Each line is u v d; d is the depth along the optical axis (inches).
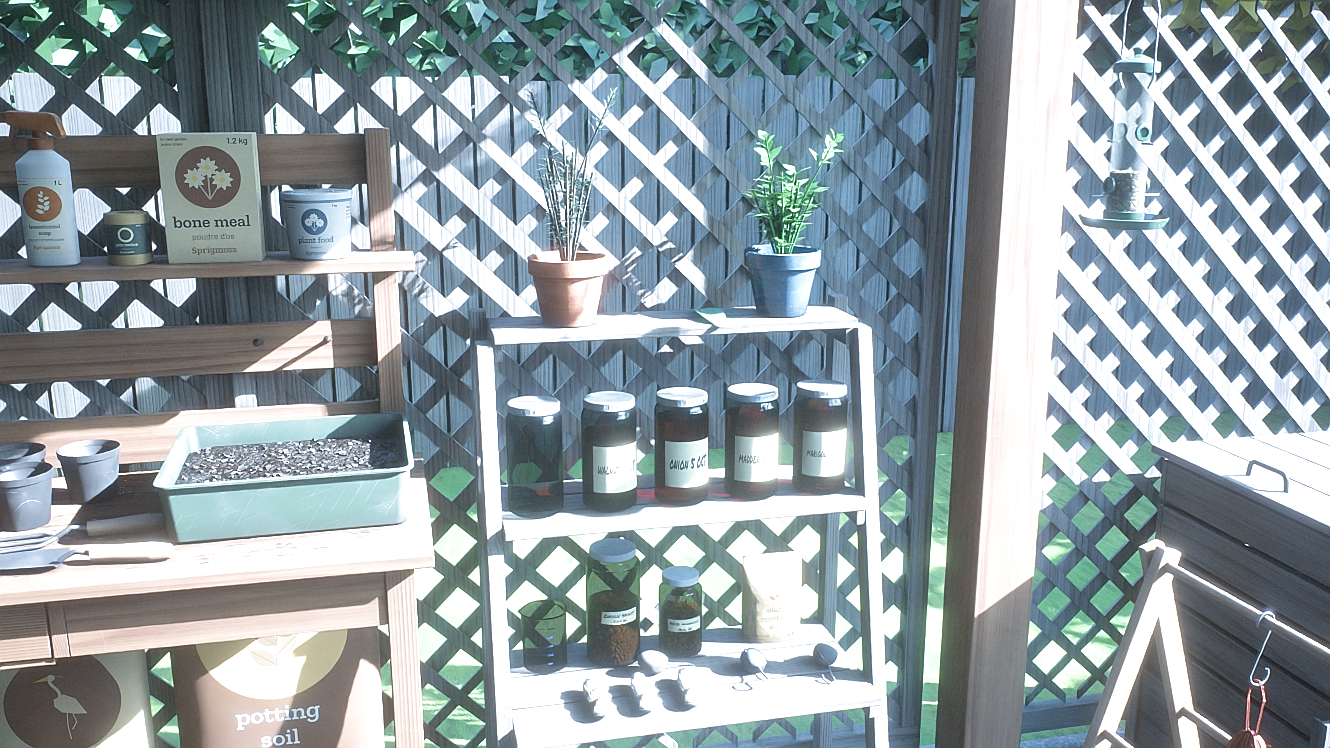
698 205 92.38
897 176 96.10
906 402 101.04
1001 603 99.10
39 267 76.34
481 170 187.14
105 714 84.08
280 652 85.62
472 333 87.29
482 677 97.55
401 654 72.35
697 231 197.83
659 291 93.55
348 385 189.93
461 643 96.08
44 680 82.35
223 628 69.55
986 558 97.72
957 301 212.29
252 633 70.03
